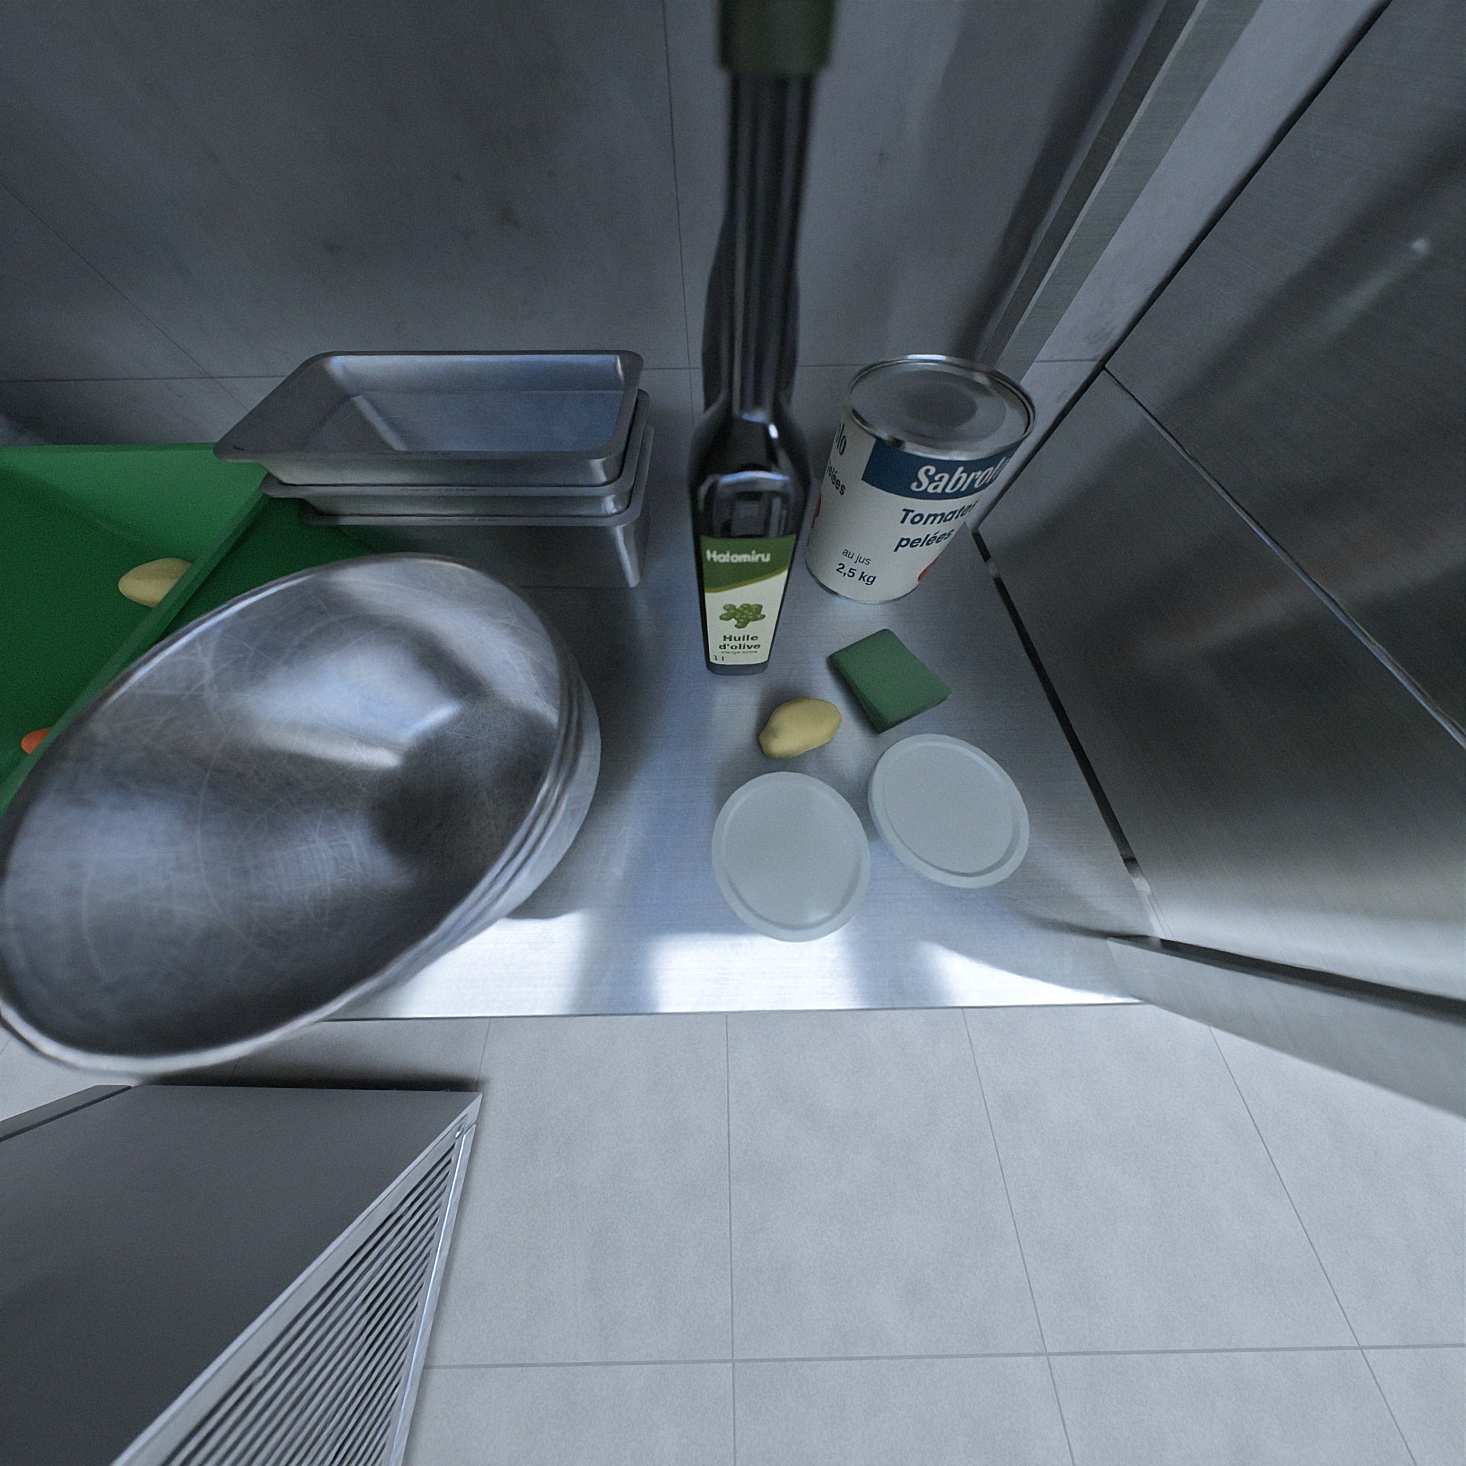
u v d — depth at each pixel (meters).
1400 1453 0.267
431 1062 0.366
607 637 0.350
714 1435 0.272
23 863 0.138
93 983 0.129
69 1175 0.253
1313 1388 0.279
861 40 0.225
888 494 0.261
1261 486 0.265
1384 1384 0.279
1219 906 0.292
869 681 0.300
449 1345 0.291
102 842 0.157
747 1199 0.324
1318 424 0.239
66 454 0.287
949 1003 0.225
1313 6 0.219
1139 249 0.307
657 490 0.447
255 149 0.256
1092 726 0.389
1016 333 0.303
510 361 0.290
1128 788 0.355
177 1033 0.121
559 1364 0.287
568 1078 0.360
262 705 0.212
